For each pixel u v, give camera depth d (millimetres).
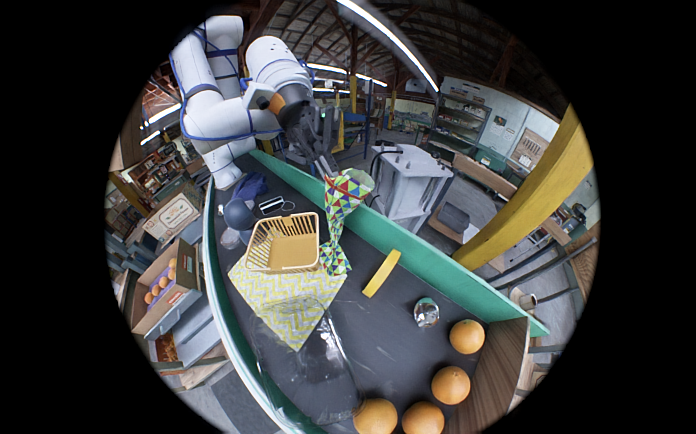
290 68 104
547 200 208
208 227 321
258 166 728
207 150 149
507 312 121
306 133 153
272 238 315
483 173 546
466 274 176
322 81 6158
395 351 165
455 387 65
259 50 76
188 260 281
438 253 208
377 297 244
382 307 229
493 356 85
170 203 343
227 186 545
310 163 186
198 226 585
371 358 158
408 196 757
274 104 120
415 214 854
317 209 425
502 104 1023
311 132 150
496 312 144
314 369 139
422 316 191
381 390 111
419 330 189
